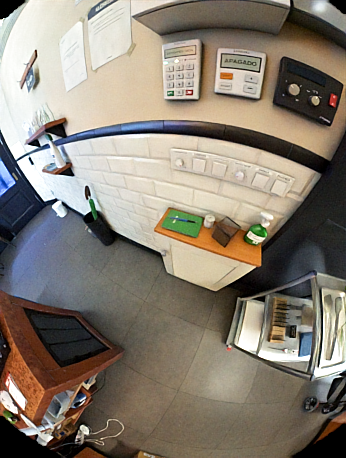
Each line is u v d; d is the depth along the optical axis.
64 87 0.282
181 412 0.282
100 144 0.494
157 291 1.024
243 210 0.453
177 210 0.610
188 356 0.640
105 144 0.484
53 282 0.956
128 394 0.376
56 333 0.376
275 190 0.322
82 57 0.174
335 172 0.161
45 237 1.374
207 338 0.735
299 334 0.348
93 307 0.866
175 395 0.402
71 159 0.687
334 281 0.254
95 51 0.161
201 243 0.482
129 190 0.672
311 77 0.077
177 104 0.277
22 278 0.877
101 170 0.643
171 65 0.182
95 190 0.849
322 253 0.333
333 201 0.202
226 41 0.109
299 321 0.400
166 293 1.013
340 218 0.216
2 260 0.945
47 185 1.617
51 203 1.945
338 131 0.123
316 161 0.205
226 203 0.467
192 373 0.538
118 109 0.337
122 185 0.660
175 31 0.110
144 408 0.296
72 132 0.491
